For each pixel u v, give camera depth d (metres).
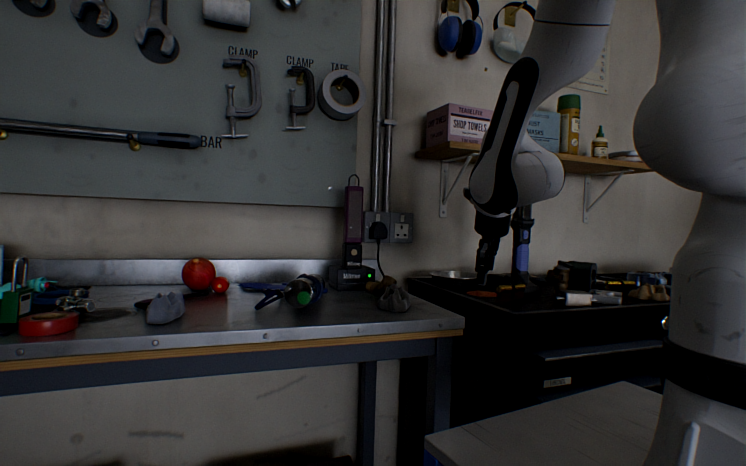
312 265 1.085
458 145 1.030
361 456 1.127
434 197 1.236
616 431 0.493
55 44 0.865
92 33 0.887
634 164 1.250
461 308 0.897
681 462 0.349
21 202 0.882
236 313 0.706
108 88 0.901
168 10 0.937
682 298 0.373
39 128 0.836
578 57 0.602
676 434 0.359
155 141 0.908
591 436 0.479
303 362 0.663
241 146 1.005
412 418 1.113
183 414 1.011
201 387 1.023
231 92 0.956
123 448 0.967
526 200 0.716
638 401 0.580
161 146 0.942
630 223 1.532
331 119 1.081
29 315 0.569
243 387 1.059
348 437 1.167
